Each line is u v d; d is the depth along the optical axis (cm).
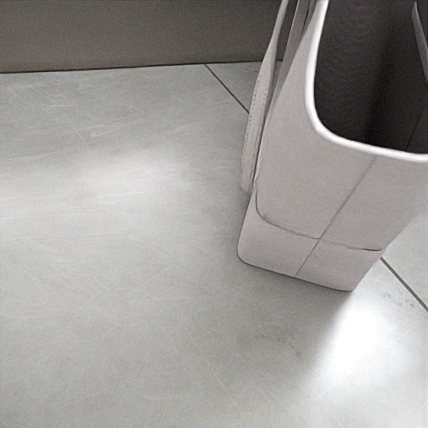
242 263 44.1
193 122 64.8
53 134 59.8
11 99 66.3
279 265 40.1
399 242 48.0
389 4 49.2
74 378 33.8
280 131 22.5
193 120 65.2
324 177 21.1
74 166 54.6
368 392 34.6
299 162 21.2
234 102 70.5
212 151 59.2
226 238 46.7
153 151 58.3
